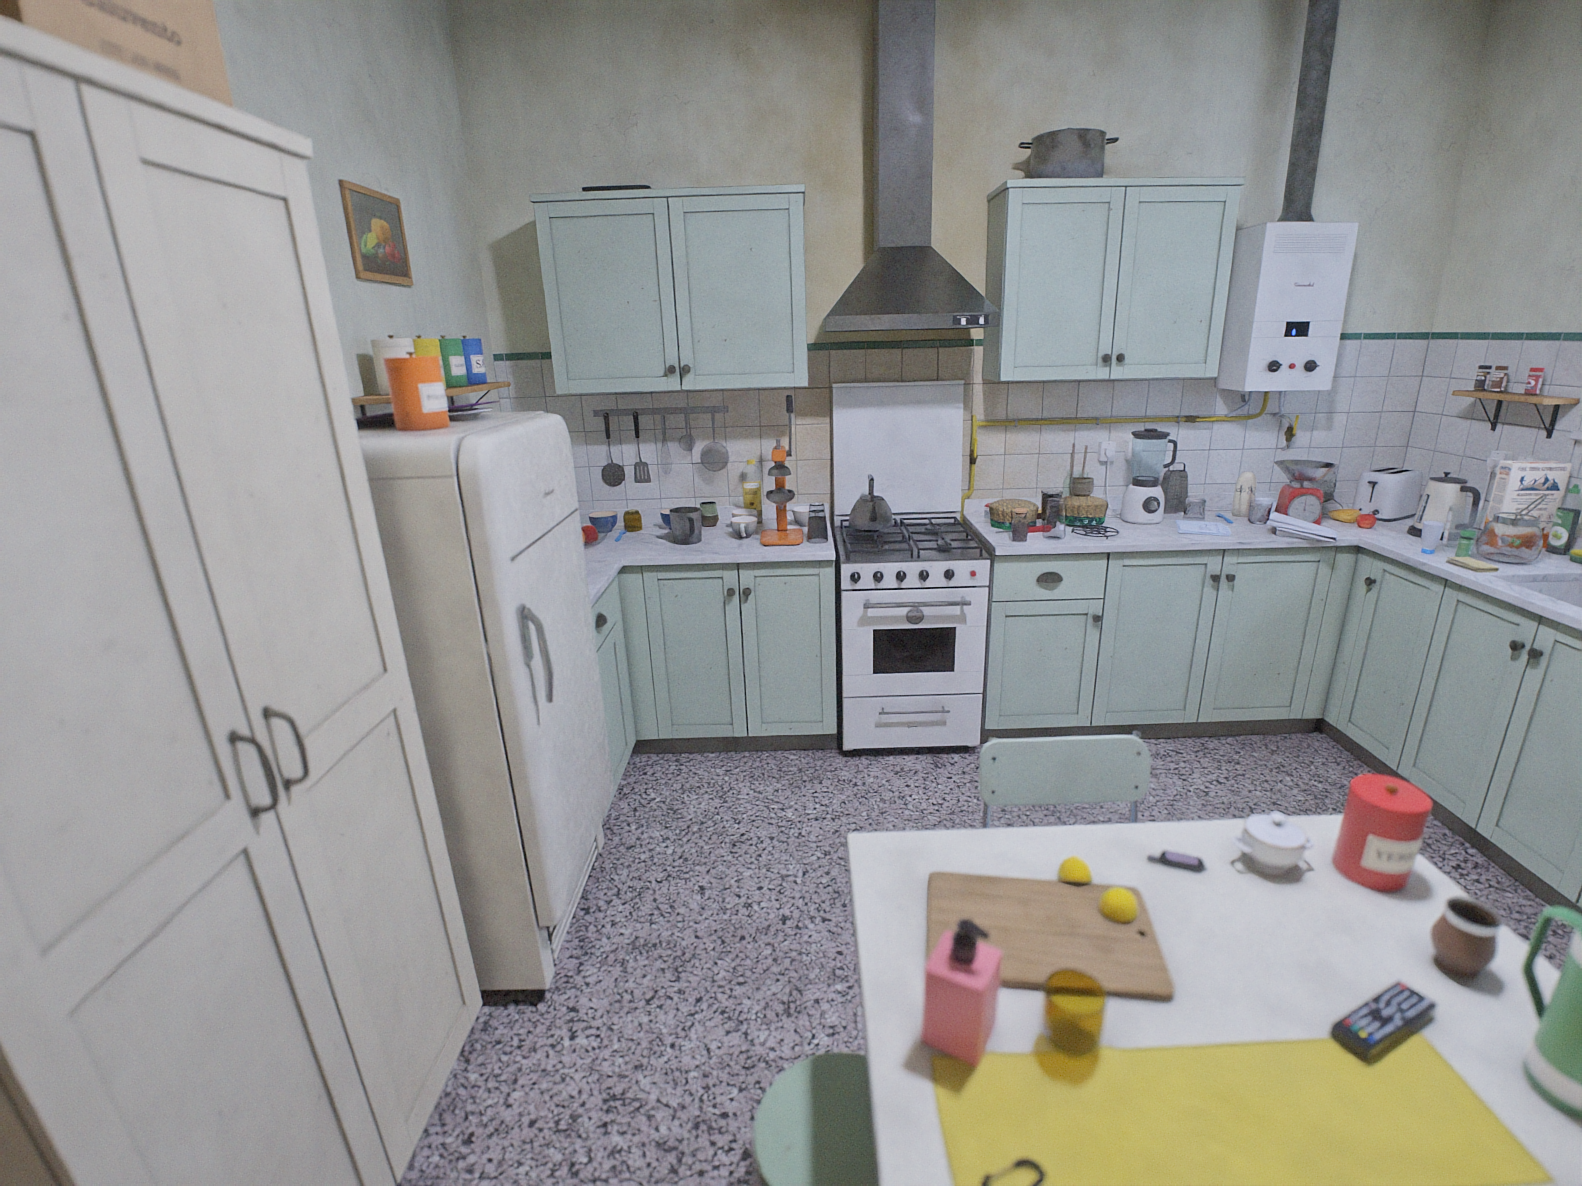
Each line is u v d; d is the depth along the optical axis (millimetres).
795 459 3300
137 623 929
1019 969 1062
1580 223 2486
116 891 883
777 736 3152
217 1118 1018
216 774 1052
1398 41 2799
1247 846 1260
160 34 1049
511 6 2750
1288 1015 990
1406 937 1108
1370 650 2813
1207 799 2744
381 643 1476
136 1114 891
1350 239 2807
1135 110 2879
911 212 2795
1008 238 2746
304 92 1930
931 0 2575
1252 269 2896
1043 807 2734
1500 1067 899
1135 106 2874
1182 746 3103
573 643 2028
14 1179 793
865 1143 1145
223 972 1046
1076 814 2687
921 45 2620
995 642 2959
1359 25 2783
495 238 3009
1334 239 2807
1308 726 3161
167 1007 948
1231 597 2915
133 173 921
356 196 2146
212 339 1064
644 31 2783
